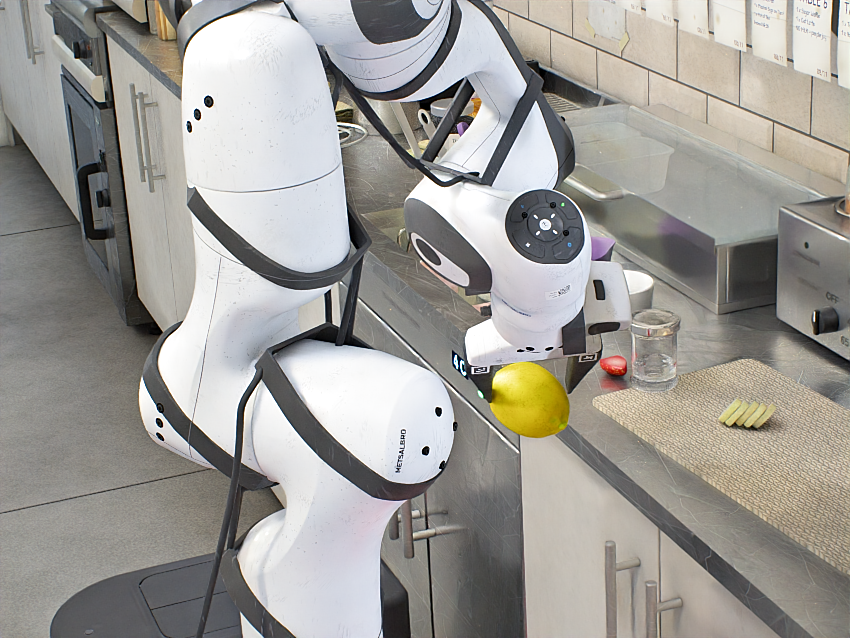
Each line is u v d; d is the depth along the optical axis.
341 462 1.220
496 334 1.679
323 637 1.308
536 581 2.184
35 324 4.857
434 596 2.603
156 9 3.983
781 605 1.562
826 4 1.908
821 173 2.558
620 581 1.935
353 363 1.239
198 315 1.242
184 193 3.811
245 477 1.279
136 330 4.774
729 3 2.099
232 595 1.323
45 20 5.167
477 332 1.693
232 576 1.322
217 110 1.155
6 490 3.890
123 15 4.305
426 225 1.535
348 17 1.189
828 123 2.518
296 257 1.193
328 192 1.196
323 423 1.221
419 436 1.217
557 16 3.324
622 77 3.111
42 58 5.373
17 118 6.255
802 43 1.966
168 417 1.288
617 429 1.924
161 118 3.901
